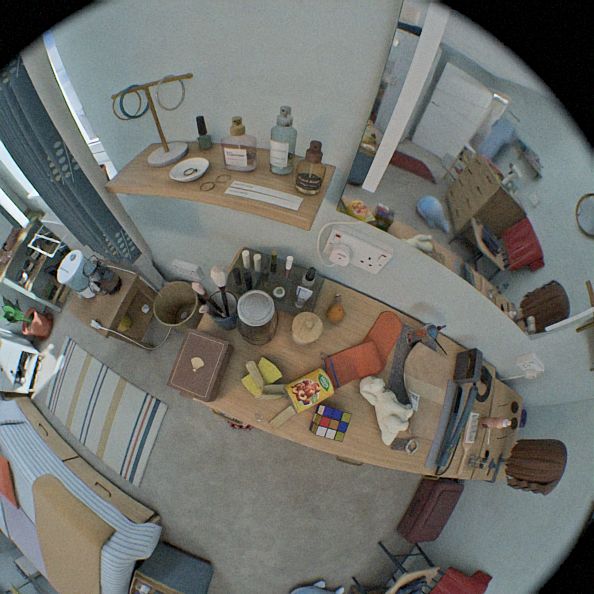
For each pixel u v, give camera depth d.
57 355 1.304
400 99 0.118
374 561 0.914
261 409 0.539
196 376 0.480
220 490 1.116
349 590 0.820
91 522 0.561
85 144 0.200
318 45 0.092
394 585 0.519
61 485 0.629
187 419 1.231
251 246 0.655
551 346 0.268
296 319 0.503
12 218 0.551
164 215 0.632
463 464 0.463
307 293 0.524
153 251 0.965
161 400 1.256
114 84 0.151
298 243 0.556
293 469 1.161
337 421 0.464
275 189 0.272
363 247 0.422
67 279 0.690
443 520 0.810
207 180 0.279
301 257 0.611
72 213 0.340
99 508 0.717
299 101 0.197
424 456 0.494
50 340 1.335
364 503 1.082
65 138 0.143
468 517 0.676
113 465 1.113
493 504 0.548
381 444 0.511
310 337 0.493
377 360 0.547
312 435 0.522
